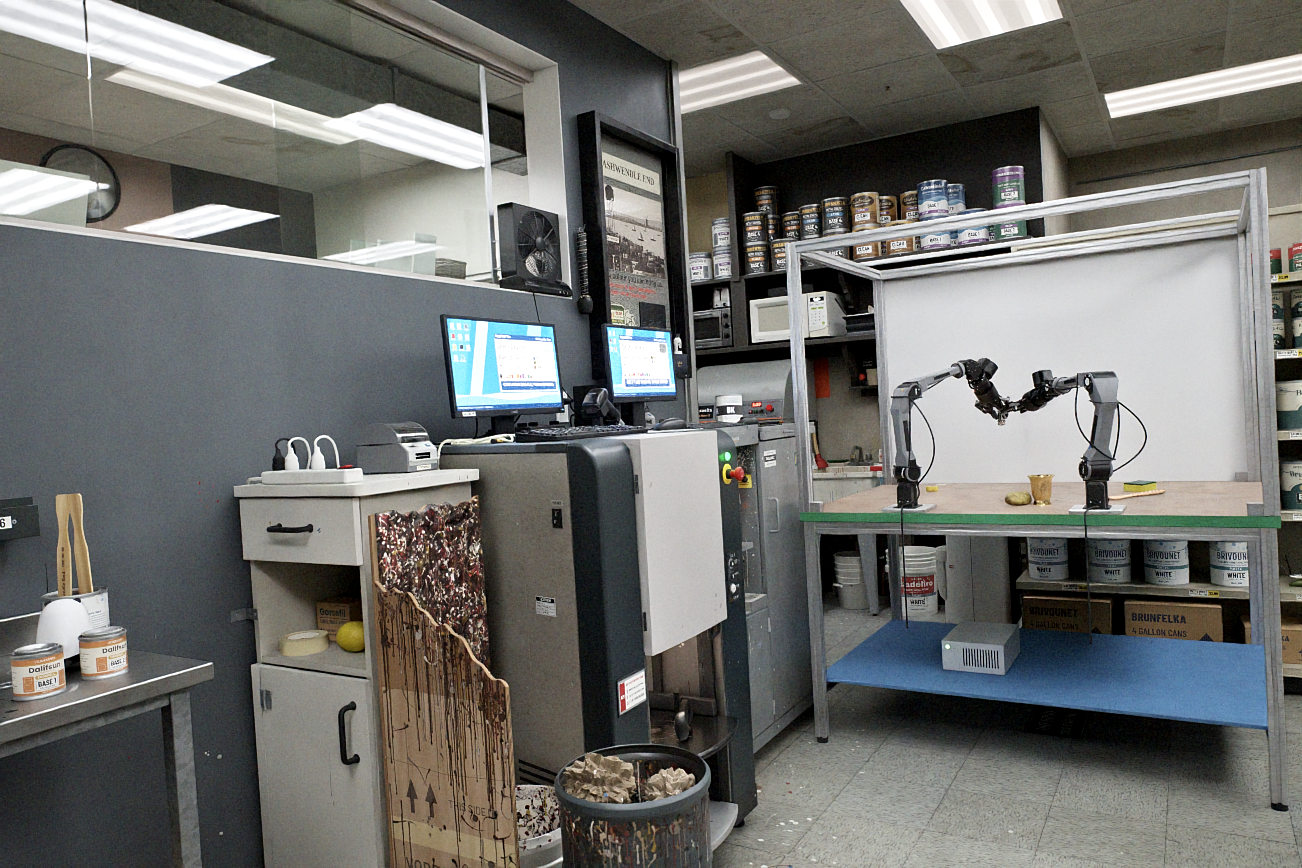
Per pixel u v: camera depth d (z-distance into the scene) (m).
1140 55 4.492
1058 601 3.962
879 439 5.751
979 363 3.303
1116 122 5.610
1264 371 2.573
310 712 2.105
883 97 4.894
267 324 2.325
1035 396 3.180
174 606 2.086
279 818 2.184
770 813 2.784
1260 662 3.242
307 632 2.286
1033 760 3.067
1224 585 3.723
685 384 4.217
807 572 3.328
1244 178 2.574
